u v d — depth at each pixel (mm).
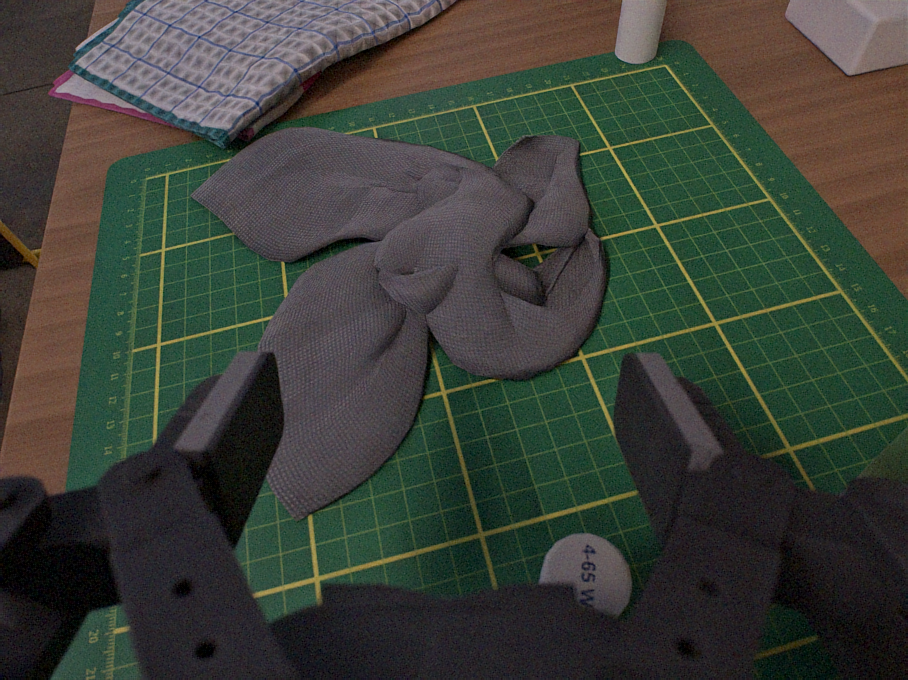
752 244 232
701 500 84
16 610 84
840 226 233
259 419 119
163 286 242
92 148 301
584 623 67
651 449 112
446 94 298
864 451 183
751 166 255
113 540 76
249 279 241
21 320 1396
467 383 207
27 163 1726
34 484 86
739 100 285
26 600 84
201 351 223
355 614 68
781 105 281
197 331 228
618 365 207
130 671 164
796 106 279
